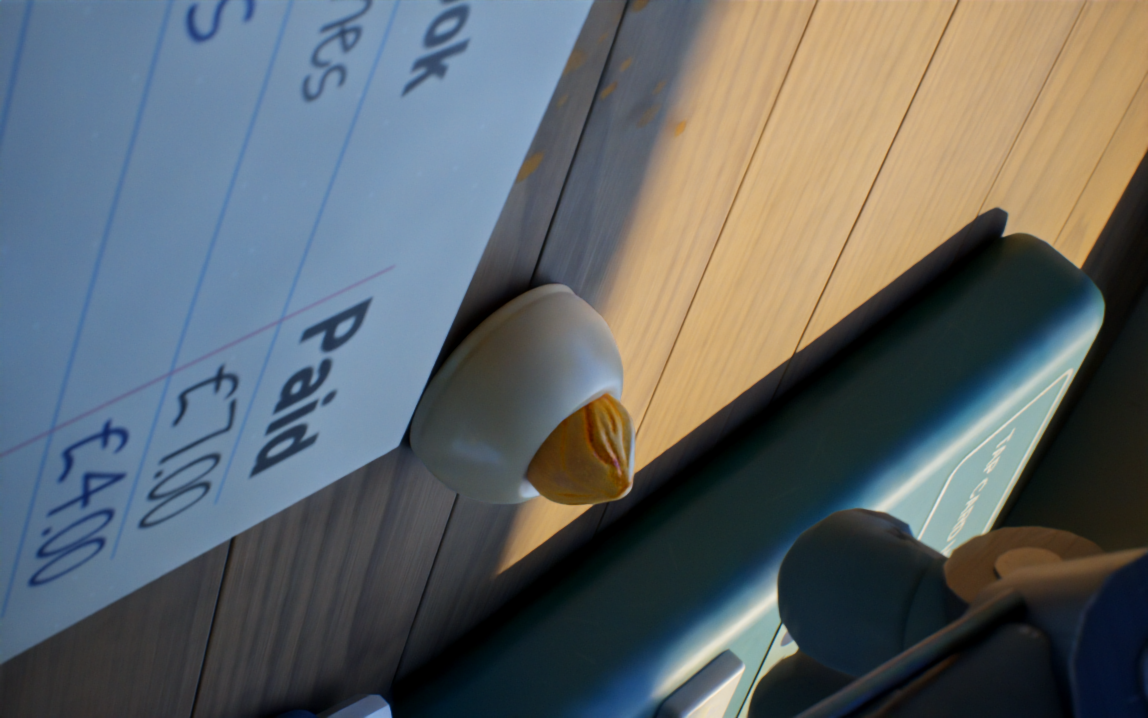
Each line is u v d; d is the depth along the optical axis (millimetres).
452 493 315
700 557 370
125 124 179
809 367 399
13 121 168
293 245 213
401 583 324
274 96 192
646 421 355
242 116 191
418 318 246
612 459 282
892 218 378
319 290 224
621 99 272
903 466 391
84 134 176
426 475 304
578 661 355
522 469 282
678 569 368
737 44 286
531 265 284
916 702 175
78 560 226
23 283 184
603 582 365
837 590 237
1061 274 421
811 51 305
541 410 278
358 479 289
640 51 267
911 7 321
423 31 203
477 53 213
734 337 359
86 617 258
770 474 383
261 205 204
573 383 280
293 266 216
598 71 262
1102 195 473
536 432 279
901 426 393
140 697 284
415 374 255
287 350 228
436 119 217
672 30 269
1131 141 461
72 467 212
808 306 376
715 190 313
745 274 344
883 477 388
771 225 338
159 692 287
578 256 293
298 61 191
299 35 189
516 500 288
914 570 233
